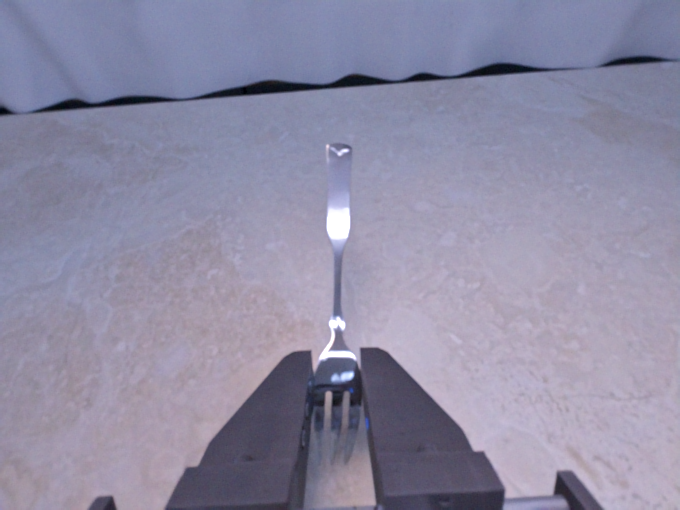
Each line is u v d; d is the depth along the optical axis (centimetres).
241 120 37.8
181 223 29.1
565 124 35.0
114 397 20.9
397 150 33.7
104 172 33.5
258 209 29.7
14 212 30.7
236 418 11.8
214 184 31.8
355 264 25.9
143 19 33.4
